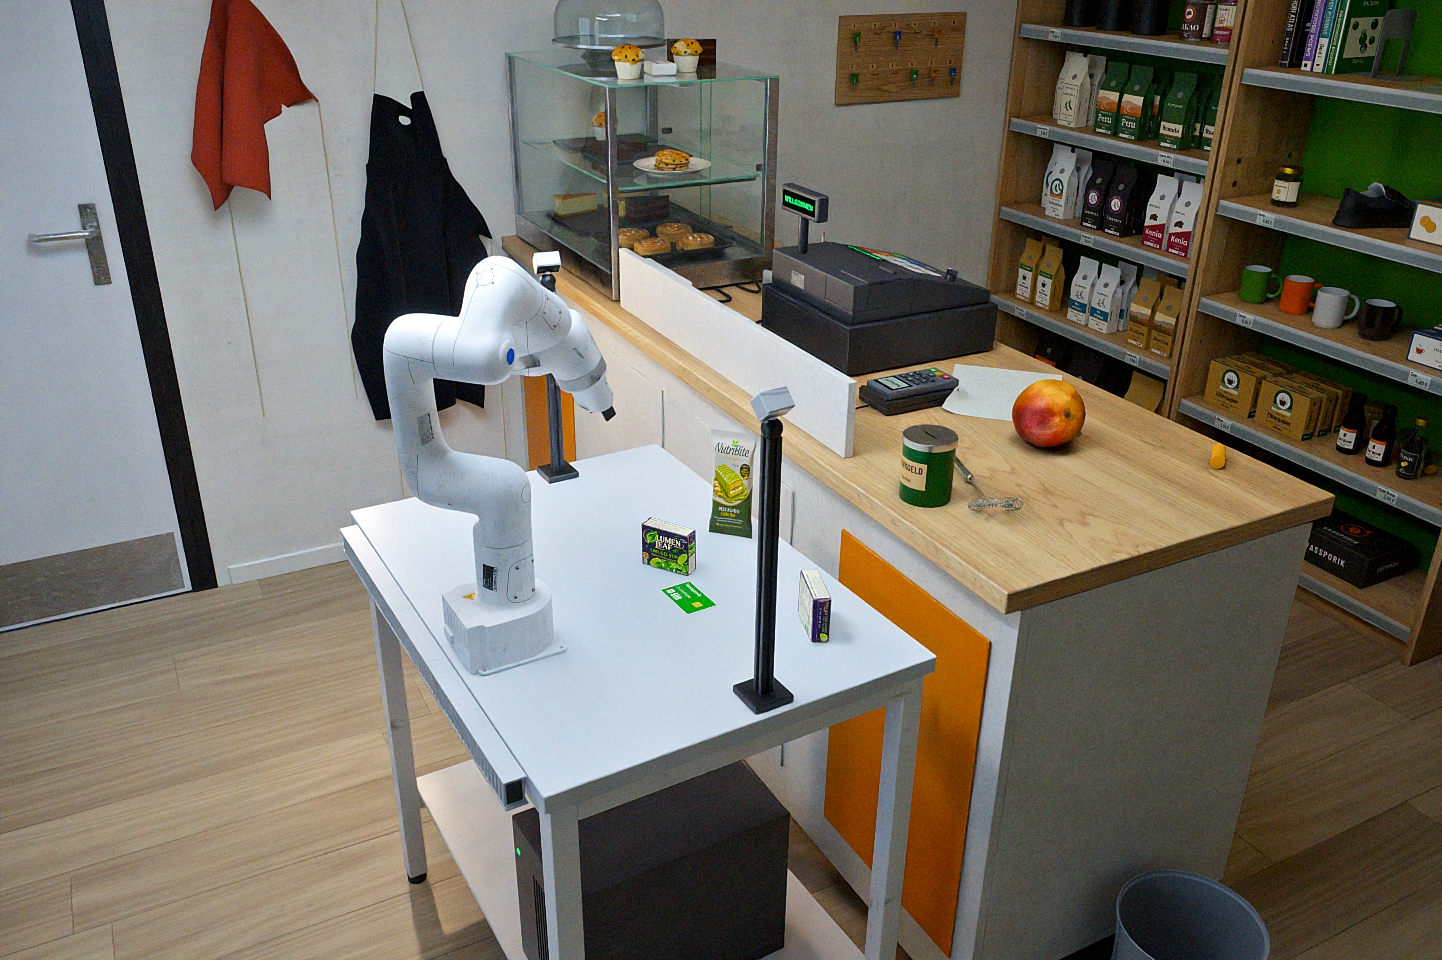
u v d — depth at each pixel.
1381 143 3.271
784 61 3.633
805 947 1.980
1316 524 3.445
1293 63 3.244
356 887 2.399
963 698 1.860
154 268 3.030
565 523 2.046
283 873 2.431
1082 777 1.938
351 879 2.418
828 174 3.861
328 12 2.993
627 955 1.787
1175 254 3.633
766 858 1.867
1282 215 3.223
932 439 1.883
